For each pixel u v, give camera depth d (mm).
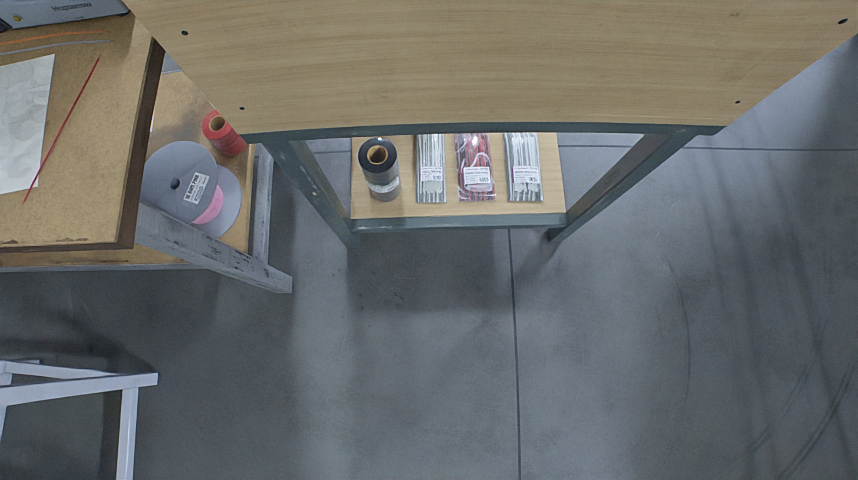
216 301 1202
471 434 1098
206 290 1210
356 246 1196
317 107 463
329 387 1139
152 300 1210
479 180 1041
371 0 309
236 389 1146
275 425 1122
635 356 1119
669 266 1168
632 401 1094
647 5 304
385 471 1086
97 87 450
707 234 1182
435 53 376
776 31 321
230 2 300
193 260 703
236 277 893
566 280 1174
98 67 457
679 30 329
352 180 1075
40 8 435
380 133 529
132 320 1199
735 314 1127
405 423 1111
